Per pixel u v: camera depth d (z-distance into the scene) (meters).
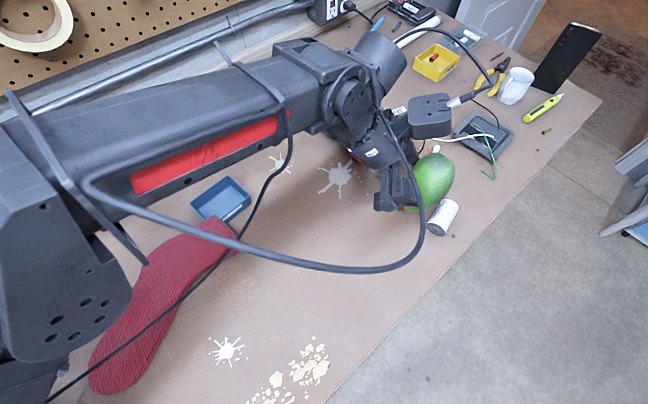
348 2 0.762
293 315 0.472
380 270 0.177
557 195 1.689
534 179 1.738
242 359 0.439
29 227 0.122
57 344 0.170
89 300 0.172
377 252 0.528
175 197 0.568
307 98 0.248
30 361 0.162
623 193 1.712
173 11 0.559
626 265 1.497
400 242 0.539
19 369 0.181
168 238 0.527
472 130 0.653
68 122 0.156
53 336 0.167
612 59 2.325
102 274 0.166
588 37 0.634
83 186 0.122
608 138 1.912
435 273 0.513
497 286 1.422
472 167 0.628
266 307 0.476
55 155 0.129
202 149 0.193
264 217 0.554
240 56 0.721
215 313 0.469
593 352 1.295
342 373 0.435
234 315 0.469
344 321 0.470
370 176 0.608
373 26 0.868
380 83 0.340
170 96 0.189
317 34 0.839
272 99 0.218
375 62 0.331
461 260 1.479
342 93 0.272
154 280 0.482
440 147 0.652
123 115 0.168
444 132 0.347
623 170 1.764
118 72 0.585
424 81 0.757
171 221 0.131
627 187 1.734
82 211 0.153
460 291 1.404
